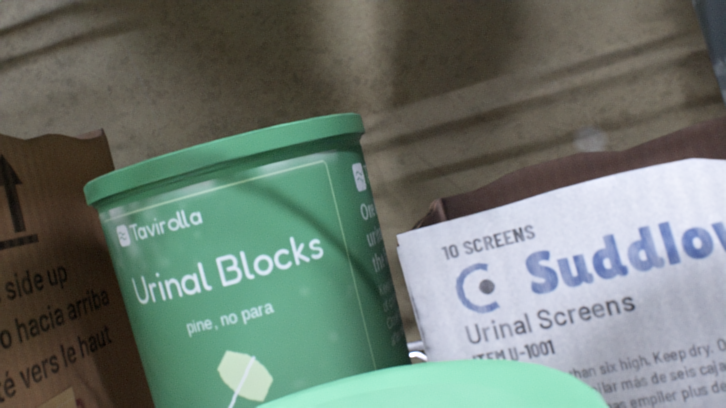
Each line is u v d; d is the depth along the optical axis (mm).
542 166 445
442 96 517
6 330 339
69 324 387
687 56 480
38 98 592
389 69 526
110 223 342
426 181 519
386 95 527
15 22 598
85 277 414
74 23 585
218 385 314
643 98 486
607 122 492
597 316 244
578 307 245
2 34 601
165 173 313
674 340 238
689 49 480
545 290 248
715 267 235
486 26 511
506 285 251
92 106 581
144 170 315
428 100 520
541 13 502
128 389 425
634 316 241
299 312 315
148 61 570
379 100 528
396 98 525
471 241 254
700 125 425
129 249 332
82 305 403
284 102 544
